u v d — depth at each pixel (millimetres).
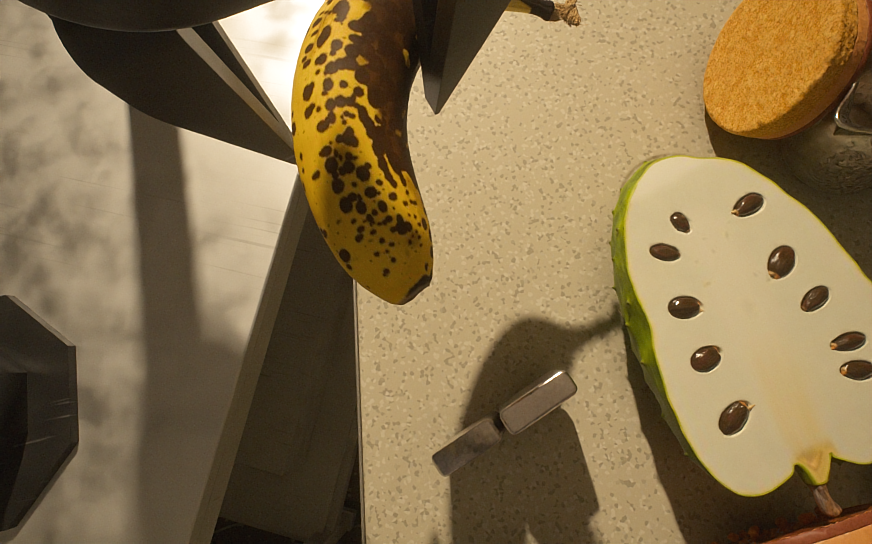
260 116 130
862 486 250
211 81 109
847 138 242
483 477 267
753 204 221
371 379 283
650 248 224
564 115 305
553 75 311
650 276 221
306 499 876
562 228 291
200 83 108
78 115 493
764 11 254
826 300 213
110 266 457
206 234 455
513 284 287
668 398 210
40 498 419
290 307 845
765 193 224
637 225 226
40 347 437
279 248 453
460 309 287
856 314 210
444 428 274
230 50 133
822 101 231
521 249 291
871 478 251
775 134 255
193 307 442
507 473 267
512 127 307
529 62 315
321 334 835
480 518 263
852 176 259
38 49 514
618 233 230
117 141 483
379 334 288
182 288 446
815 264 216
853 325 209
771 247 219
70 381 431
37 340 439
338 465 883
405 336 286
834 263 215
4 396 409
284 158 154
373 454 275
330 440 893
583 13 318
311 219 874
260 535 1079
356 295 297
